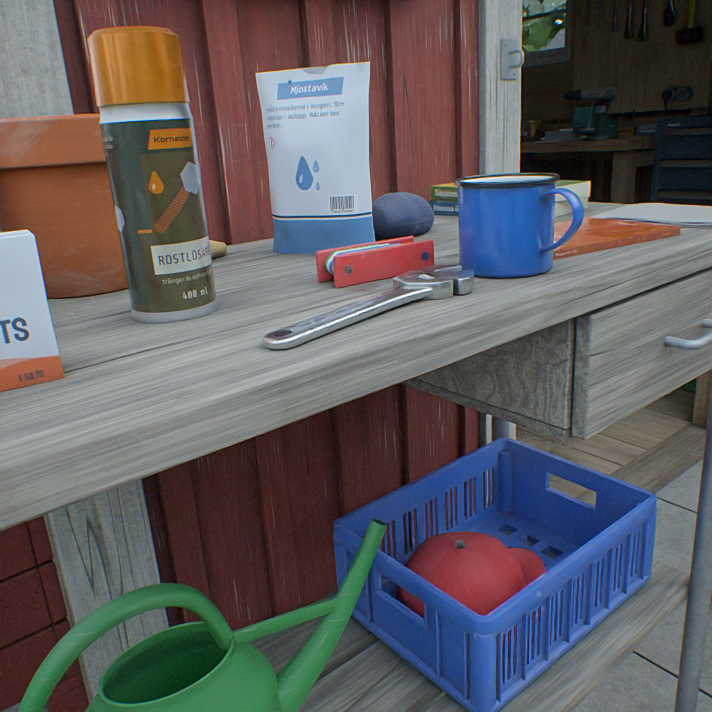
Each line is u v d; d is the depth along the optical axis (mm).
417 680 847
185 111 471
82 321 518
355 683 848
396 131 1007
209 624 661
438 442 1245
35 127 522
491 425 1210
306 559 1093
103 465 314
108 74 444
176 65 459
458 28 1049
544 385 614
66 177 547
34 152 527
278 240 755
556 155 3555
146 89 446
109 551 839
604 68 3306
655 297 627
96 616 600
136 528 857
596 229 723
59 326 508
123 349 437
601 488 1009
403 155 1025
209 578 978
